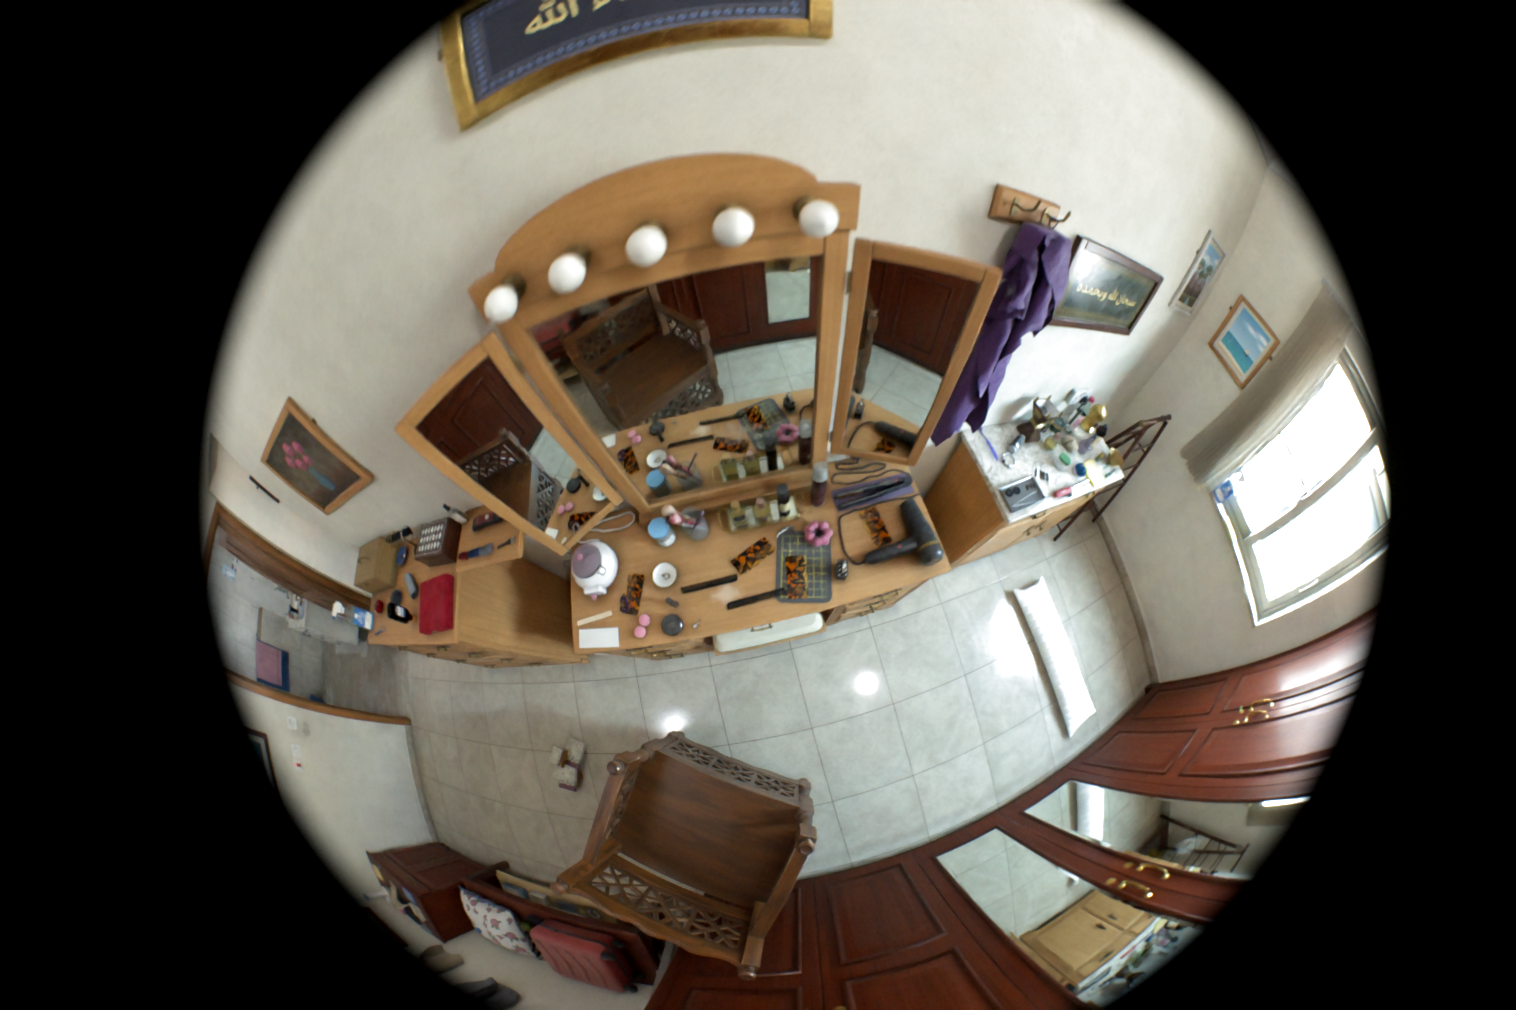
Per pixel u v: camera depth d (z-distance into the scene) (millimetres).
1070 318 786
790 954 439
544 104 164
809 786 1214
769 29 150
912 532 1073
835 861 1082
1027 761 1259
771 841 884
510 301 335
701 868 801
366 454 479
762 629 1089
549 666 1549
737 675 1588
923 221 521
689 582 1060
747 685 1564
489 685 1435
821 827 1192
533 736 1328
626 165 323
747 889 756
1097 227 483
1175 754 549
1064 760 1213
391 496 658
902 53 195
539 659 1235
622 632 976
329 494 442
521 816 1031
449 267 309
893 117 318
